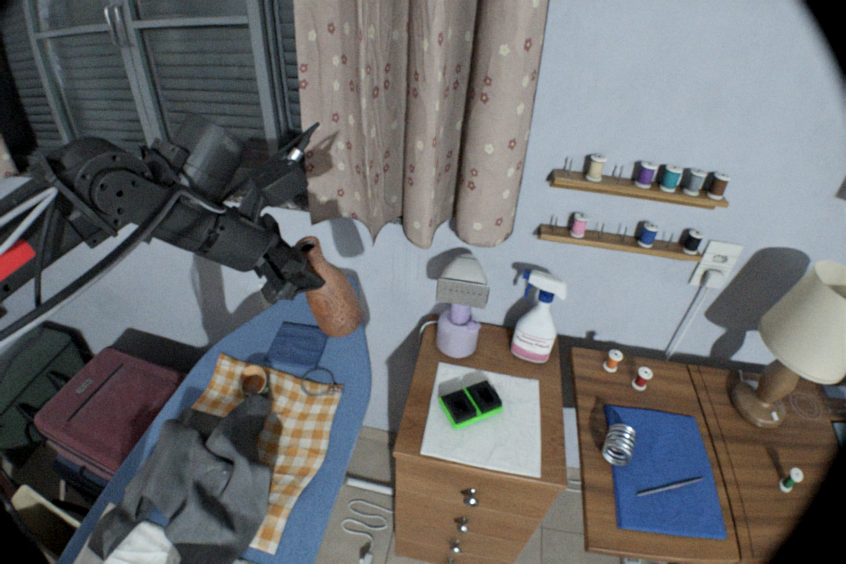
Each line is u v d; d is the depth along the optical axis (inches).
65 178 10.36
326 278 19.60
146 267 51.55
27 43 41.16
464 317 38.06
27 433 54.75
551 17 26.53
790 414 31.63
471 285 32.53
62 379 61.16
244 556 20.62
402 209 36.02
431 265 40.92
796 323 25.96
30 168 11.01
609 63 27.28
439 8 22.28
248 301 50.54
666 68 26.50
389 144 31.41
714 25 24.16
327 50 28.57
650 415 32.29
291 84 38.31
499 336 41.71
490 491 32.37
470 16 26.63
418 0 23.33
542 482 29.71
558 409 34.86
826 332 24.04
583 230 33.44
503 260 38.66
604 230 34.59
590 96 28.85
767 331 28.38
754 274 33.40
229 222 15.22
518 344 38.56
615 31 26.04
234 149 14.26
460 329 37.75
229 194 16.35
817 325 24.52
